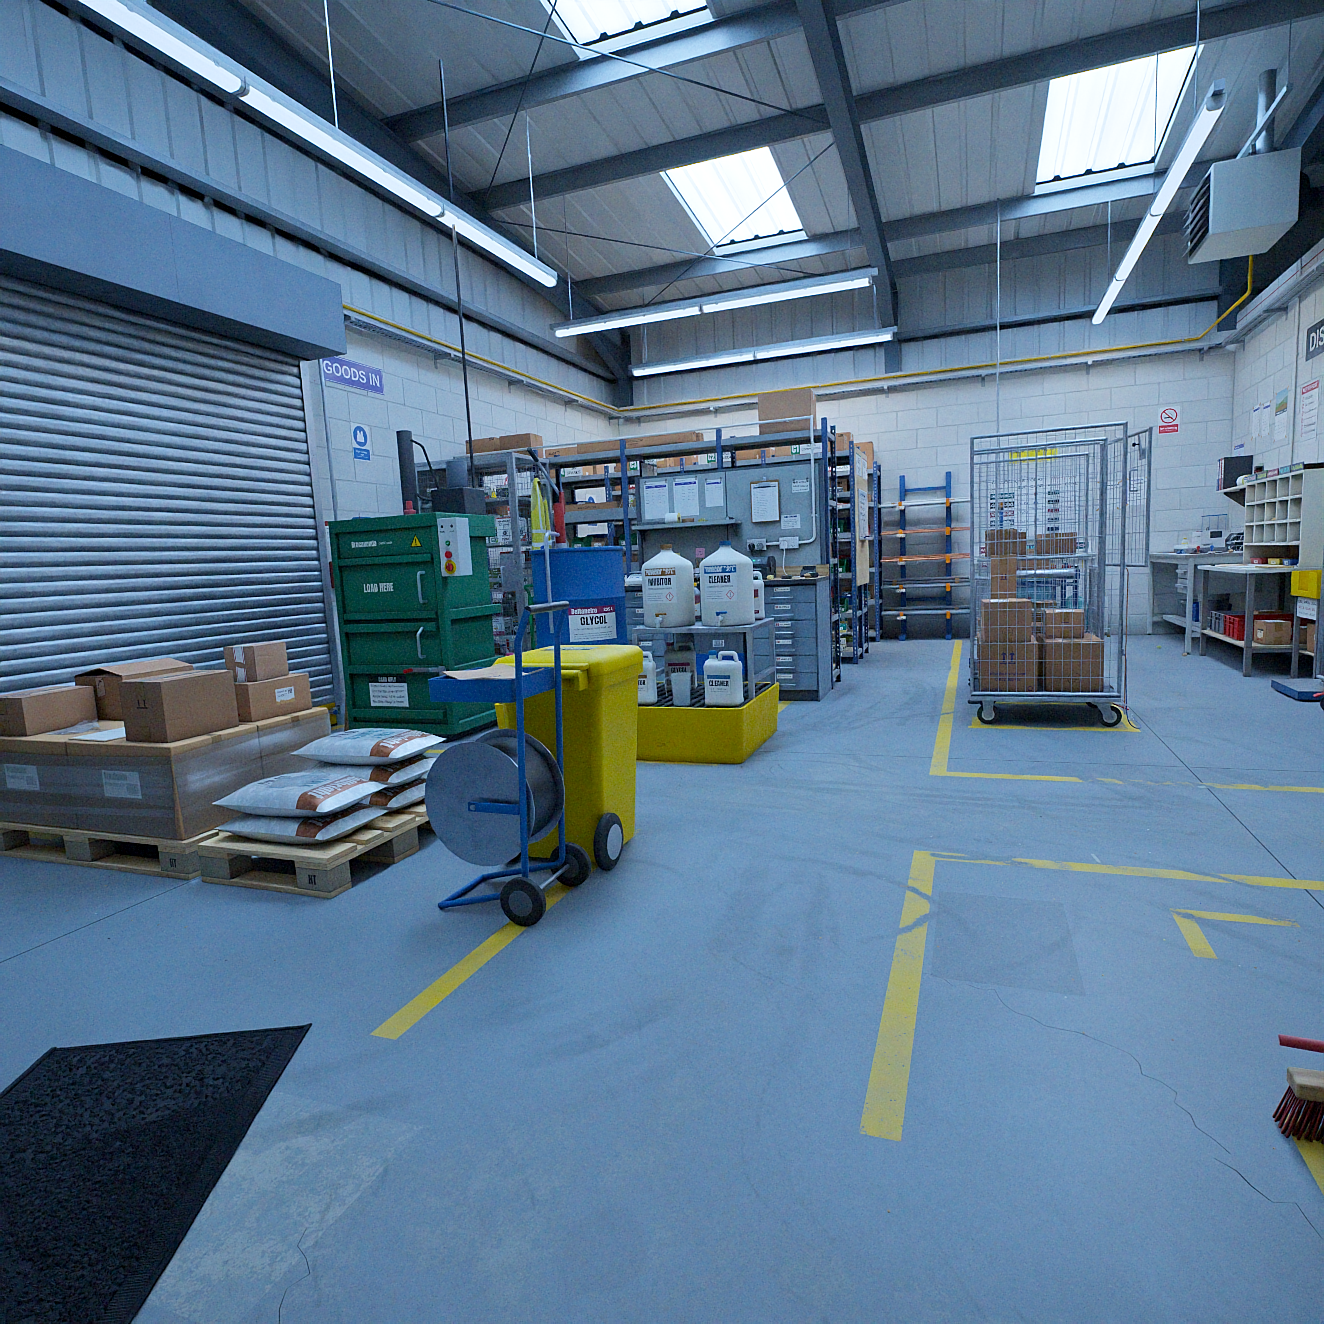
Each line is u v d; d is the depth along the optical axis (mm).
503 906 2457
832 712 5508
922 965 2099
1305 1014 1801
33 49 4257
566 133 6736
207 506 4978
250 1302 1213
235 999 2103
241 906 2708
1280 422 7142
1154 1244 1234
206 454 4975
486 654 5526
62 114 4243
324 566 5860
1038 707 5322
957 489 9508
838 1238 1275
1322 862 2617
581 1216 1344
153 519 4649
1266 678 5952
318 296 5343
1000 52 5897
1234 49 5880
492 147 6941
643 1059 1761
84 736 3186
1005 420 9230
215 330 4919
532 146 6907
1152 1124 1487
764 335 10187
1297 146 6588
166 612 4726
